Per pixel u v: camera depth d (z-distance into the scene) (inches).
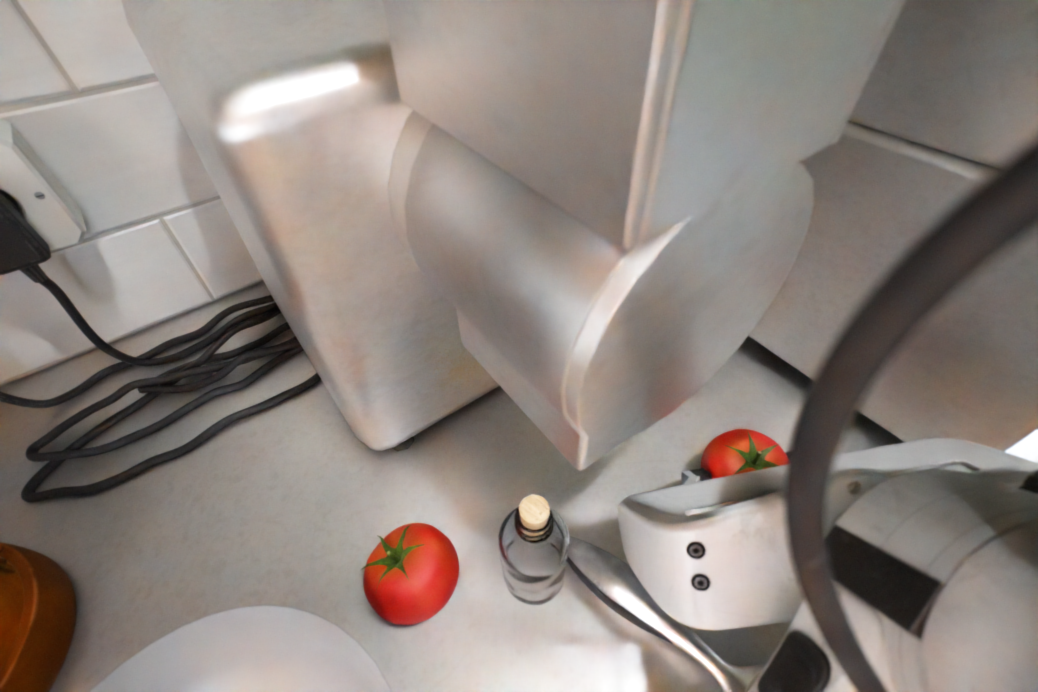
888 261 12.26
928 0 9.64
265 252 9.51
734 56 4.28
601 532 13.43
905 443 11.29
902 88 10.51
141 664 9.34
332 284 9.75
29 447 15.45
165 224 17.50
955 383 12.31
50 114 14.20
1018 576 5.28
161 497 14.53
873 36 5.45
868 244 12.45
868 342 2.36
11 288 16.07
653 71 3.88
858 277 13.03
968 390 12.15
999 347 11.24
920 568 6.03
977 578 5.51
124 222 16.74
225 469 15.08
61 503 14.52
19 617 11.99
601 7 3.97
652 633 11.22
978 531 5.86
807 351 15.35
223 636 9.99
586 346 6.09
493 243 7.02
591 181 5.06
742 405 16.00
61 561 13.39
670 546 8.87
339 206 8.86
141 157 15.96
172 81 9.21
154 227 17.35
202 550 13.44
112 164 15.64
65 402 17.01
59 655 11.64
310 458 15.24
